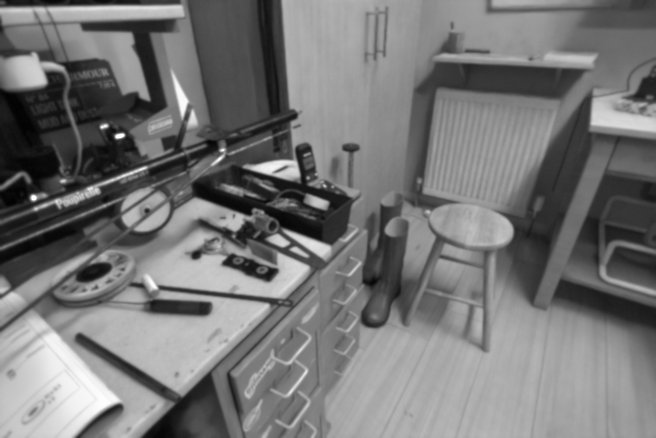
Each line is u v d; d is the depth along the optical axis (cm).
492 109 176.5
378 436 108.6
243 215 78.2
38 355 43.4
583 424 110.2
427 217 219.6
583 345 135.4
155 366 45.5
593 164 118.1
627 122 111.8
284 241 69.1
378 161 167.2
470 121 184.9
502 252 187.0
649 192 165.2
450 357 132.3
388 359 132.2
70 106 80.4
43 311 54.4
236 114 115.8
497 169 188.0
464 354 133.3
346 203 75.1
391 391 121.2
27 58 39.5
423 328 144.4
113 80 87.2
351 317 113.6
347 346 121.0
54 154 62.3
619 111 122.9
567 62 142.4
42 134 76.7
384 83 150.3
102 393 39.1
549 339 138.2
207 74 115.0
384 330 144.0
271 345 60.0
